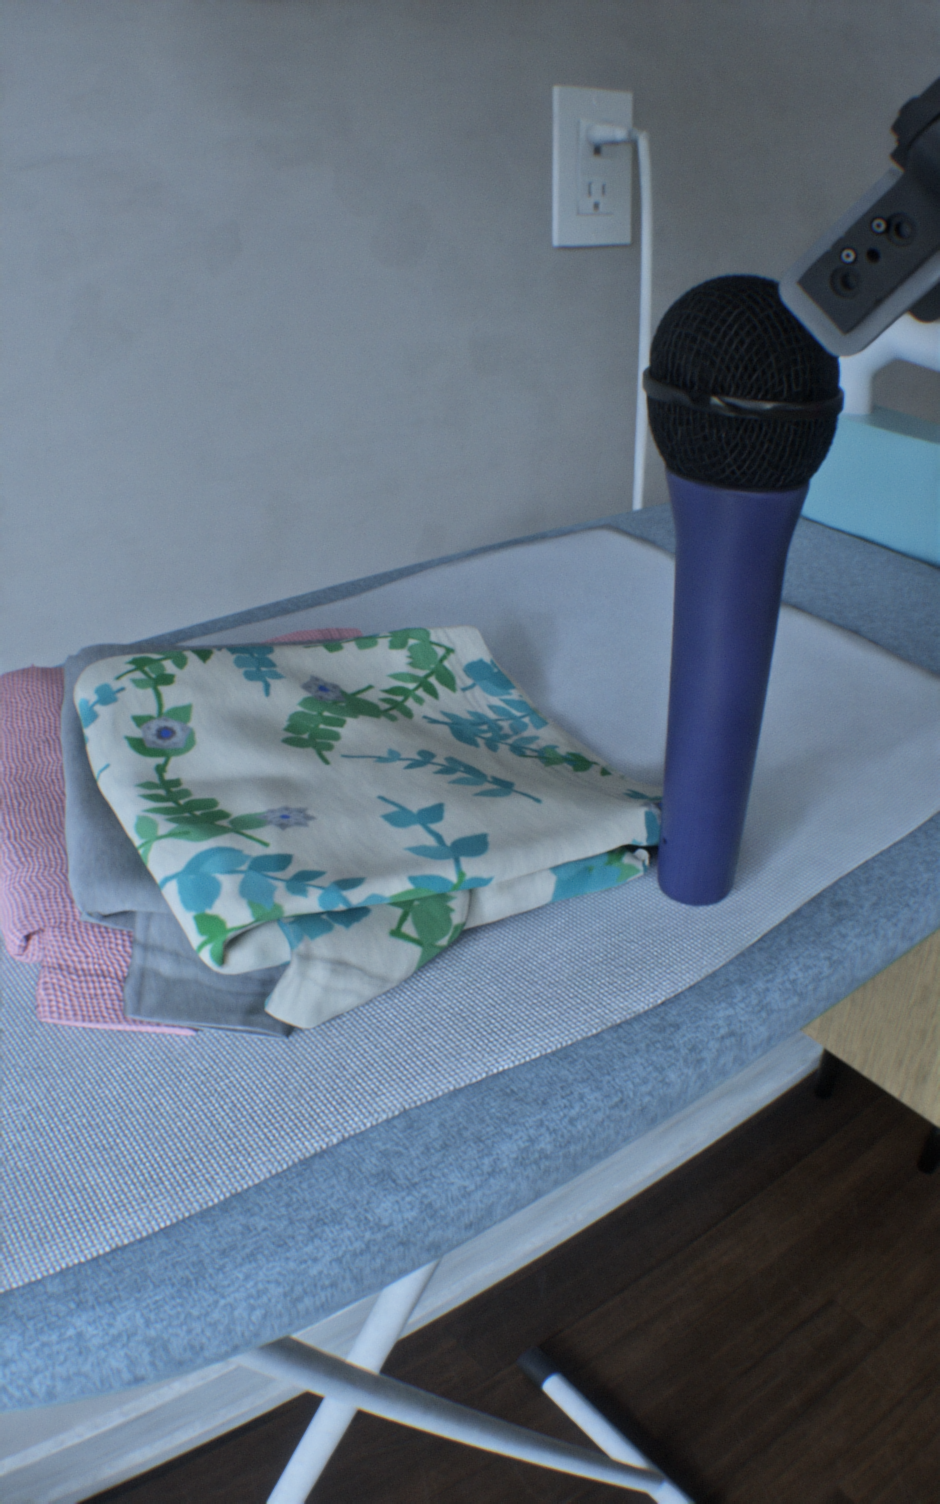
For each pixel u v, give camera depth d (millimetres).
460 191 668
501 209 691
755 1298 1166
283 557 710
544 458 801
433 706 431
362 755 378
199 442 643
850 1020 1266
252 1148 264
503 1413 1056
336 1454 1014
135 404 609
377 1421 1049
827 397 260
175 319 601
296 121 586
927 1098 1195
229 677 408
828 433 267
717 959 322
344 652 444
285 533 704
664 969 319
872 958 341
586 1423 1022
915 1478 943
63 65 495
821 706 455
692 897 341
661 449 280
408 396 714
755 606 291
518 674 481
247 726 386
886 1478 949
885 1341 1097
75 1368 219
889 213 190
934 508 617
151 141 544
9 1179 252
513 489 796
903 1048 1207
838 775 408
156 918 316
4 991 311
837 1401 1038
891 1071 1232
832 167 849
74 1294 226
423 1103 279
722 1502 949
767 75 766
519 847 330
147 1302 227
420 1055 291
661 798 373
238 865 309
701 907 343
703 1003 308
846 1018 1271
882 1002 1217
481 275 705
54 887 328
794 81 784
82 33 492
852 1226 1242
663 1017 304
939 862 363
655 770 413
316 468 697
